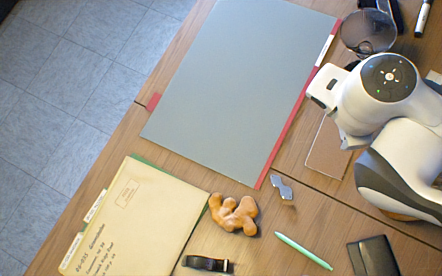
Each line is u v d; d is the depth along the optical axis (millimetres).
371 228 1016
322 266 1006
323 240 1024
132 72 2163
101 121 2103
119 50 2215
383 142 663
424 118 640
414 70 629
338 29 1190
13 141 2142
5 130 2168
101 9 2313
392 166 638
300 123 1122
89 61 2222
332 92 774
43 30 2327
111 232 1095
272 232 1047
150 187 1117
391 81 627
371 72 635
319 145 1088
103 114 2114
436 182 953
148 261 1059
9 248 1971
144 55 2184
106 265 1071
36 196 2031
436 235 990
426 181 639
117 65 2189
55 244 1119
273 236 1044
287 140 1113
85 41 2264
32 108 2185
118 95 2134
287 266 1018
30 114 2176
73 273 1077
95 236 1098
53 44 2289
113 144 1183
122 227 1095
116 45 2228
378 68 635
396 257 989
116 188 1130
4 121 2186
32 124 2156
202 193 1092
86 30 2285
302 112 1131
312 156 1082
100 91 2157
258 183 1085
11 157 2116
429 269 971
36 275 1101
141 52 2192
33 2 2398
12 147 2132
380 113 652
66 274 1079
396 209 651
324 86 781
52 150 2094
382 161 644
